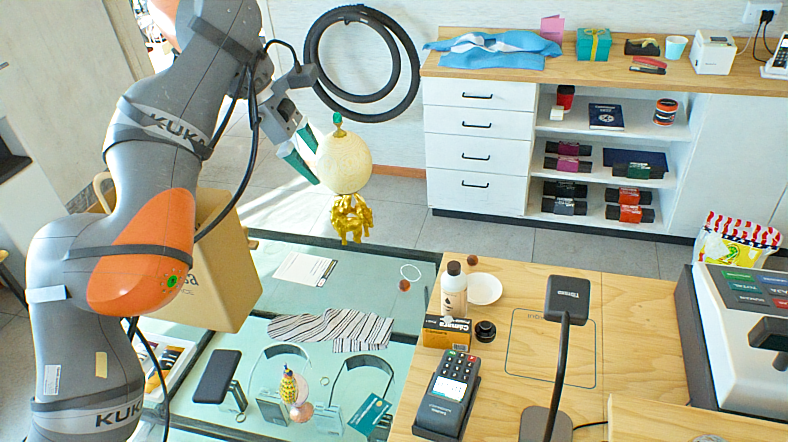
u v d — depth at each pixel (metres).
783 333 0.837
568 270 1.375
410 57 2.719
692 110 2.399
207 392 1.144
